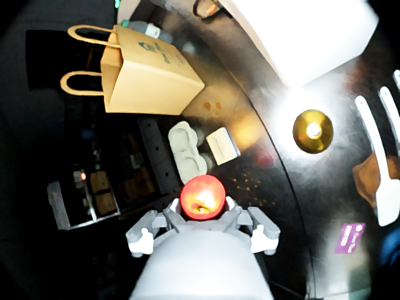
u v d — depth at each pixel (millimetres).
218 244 63
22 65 858
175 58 371
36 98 1533
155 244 96
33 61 1796
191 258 52
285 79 191
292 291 237
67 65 2633
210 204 173
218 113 381
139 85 282
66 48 2697
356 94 131
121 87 260
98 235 7251
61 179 5312
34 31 1390
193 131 437
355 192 148
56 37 2444
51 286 1167
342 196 168
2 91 803
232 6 89
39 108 1755
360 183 141
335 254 161
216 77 367
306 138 183
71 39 2902
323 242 187
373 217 110
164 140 2079
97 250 4099
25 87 1179
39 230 2100
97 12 1034
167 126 538
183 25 416
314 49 99
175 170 1990
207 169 432
